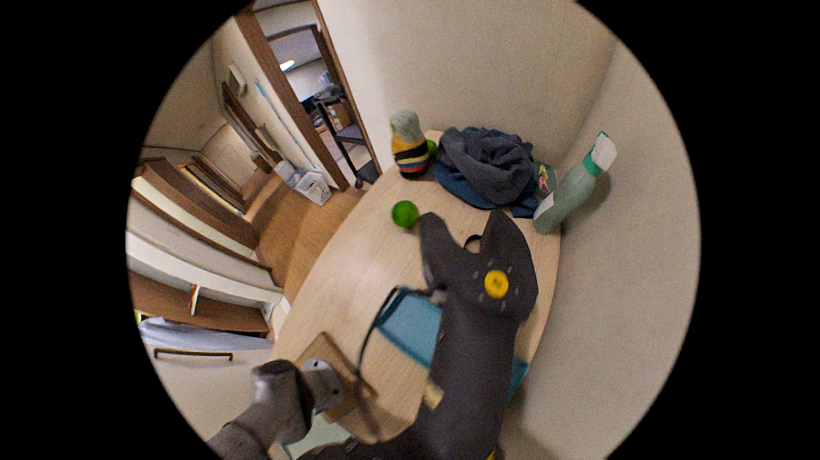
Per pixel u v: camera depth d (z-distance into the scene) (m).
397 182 0.365
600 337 0.068
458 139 0.269
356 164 1.834
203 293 0.486
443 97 0.346
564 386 0.075
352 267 0.285
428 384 0.076
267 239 1.579
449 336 0.089
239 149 2.651
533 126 0.273
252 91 0.459
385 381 0.186
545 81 0.150
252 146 2.109
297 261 1.311
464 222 0.289
